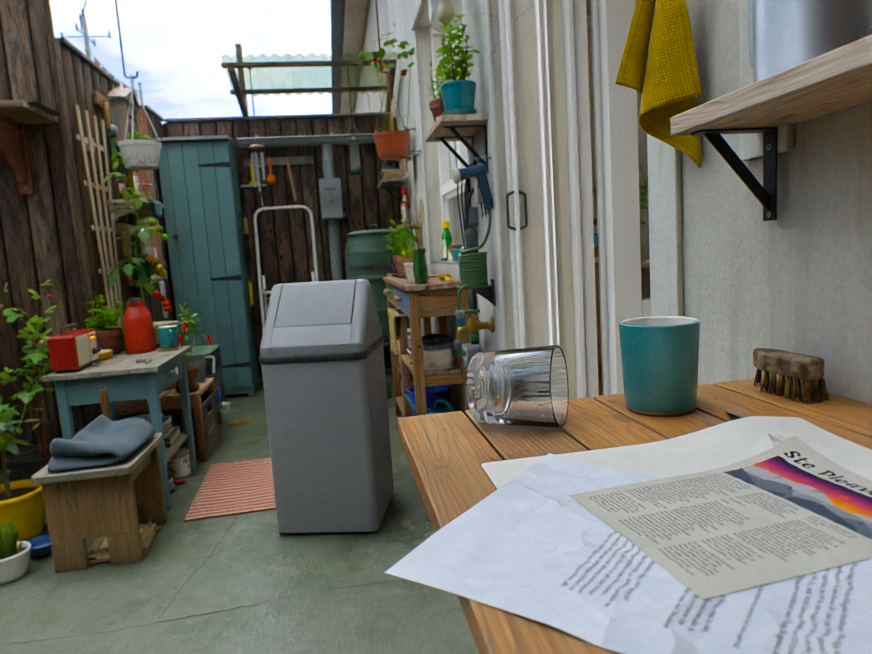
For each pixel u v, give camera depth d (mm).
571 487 470
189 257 4027
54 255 2661
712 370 905
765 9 584
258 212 4326
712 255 882
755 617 296
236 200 4157
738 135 804
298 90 4182
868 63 461
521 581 342
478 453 565
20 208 2619
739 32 768
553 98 1938
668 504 425
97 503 1894
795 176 712
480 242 2260
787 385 675
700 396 710
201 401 3170
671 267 970
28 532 2085
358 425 1969
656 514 411
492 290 2082
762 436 532
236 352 4145
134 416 2668
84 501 1887
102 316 2589
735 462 495
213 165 3985
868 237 622
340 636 1491
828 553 347
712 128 701
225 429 3428
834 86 527
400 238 3355
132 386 2271
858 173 627
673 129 726
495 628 305
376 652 1422
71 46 2726
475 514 434
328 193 4278
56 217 2660
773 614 298
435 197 3437
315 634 1505
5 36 2537
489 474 508
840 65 485
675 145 880
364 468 1986
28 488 2193
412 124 3718
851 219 640
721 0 815
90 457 1898
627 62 866
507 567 359
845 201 646
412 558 383
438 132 2120
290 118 4388
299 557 1900
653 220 1012
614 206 1938
